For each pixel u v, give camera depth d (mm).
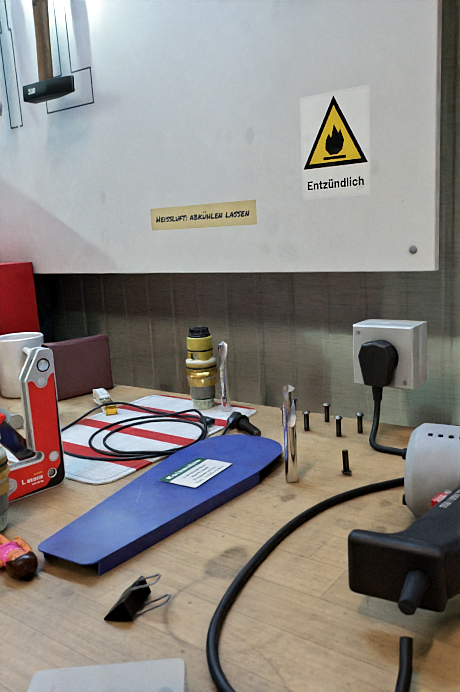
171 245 927
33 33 1018
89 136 986
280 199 805
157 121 901
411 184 703
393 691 343
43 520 573
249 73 798
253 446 693
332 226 768
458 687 344
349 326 963
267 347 1060
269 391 1074
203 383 868
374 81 707
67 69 988
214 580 459
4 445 628
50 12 987
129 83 919
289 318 1026
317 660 370
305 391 1031
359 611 413
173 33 857
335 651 377
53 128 1032
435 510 419
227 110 828
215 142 848
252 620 410
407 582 361
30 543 532
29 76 1043
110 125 956
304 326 1010
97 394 938
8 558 488
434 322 884
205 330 865
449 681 349
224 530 533
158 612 425
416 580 361
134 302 1229
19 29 1036
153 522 526
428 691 342
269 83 784
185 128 873
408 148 698
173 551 504
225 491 584
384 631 392
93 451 739
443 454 495
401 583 377
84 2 942
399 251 724
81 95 980
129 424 824
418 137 689
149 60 889
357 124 726
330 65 734
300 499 585
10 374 1009
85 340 1005
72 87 927
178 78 865
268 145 801
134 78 911
